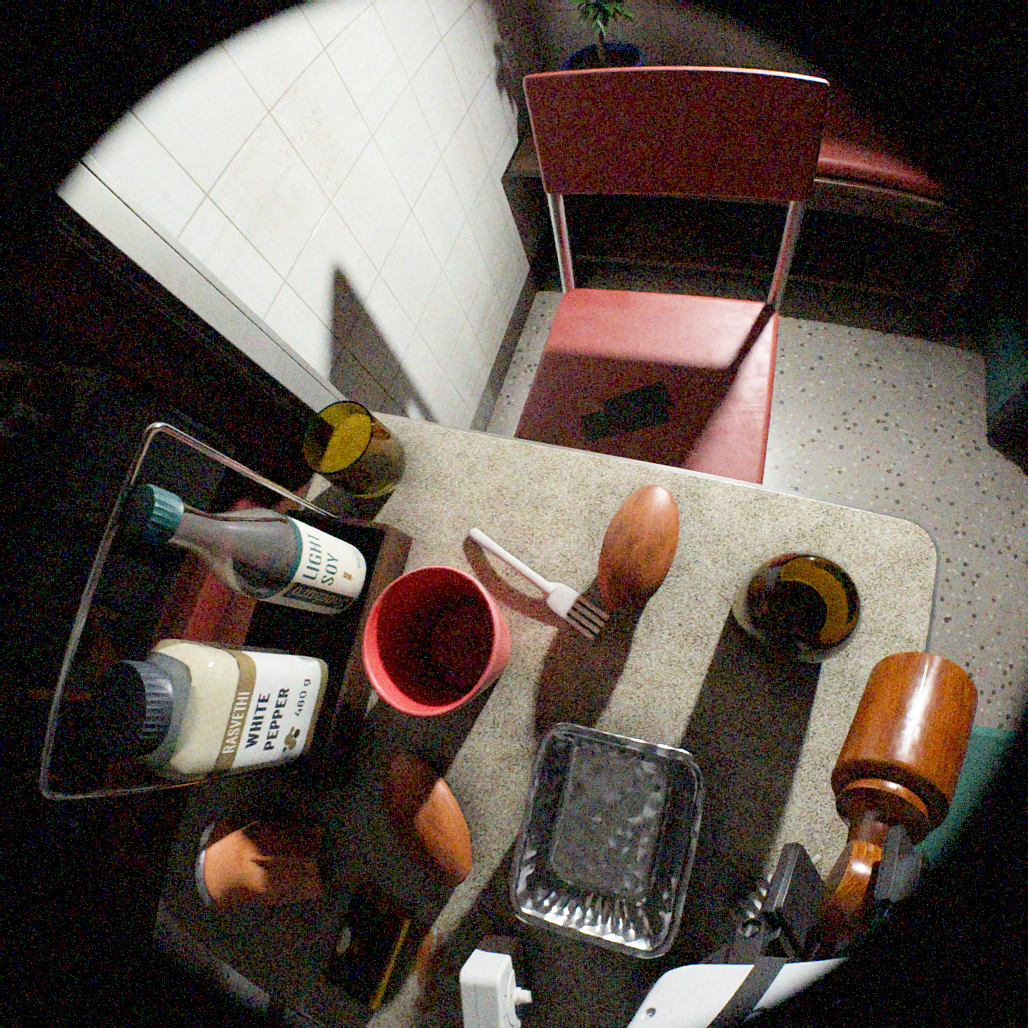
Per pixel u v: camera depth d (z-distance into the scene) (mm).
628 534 383
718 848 335
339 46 585
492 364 1308
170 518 270
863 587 361
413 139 791
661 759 339
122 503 264
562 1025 318
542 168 652
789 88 448
